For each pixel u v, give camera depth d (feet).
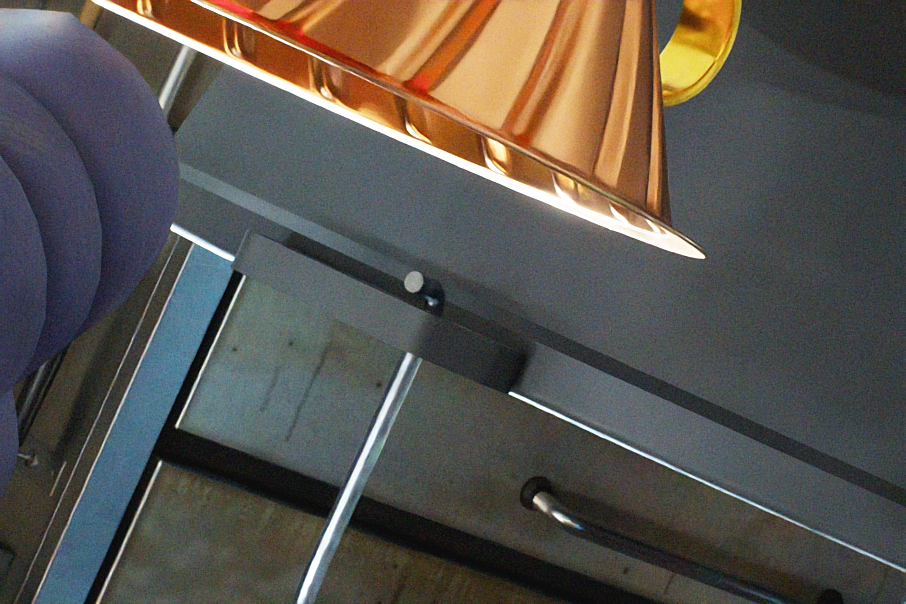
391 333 1.435
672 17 1.533
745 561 9.934
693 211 1.492
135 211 0.337
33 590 8.178
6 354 0.311
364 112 1.094
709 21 1.091
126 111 0.339
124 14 1.094
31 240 0.312
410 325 1.431
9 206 0.309
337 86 1.091
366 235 1.561
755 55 1.513
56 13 0.351
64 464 8.278
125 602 8.344
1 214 0.307
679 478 9.609
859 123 1.497
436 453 8.914
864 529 1.451
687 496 9.659
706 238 1.486
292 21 0.760
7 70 0.329
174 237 8.232
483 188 1.536
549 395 1.471
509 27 0.796
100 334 8.389
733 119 1.504
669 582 9.729
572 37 0.823
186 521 8.396
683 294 1.479
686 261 1.484
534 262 1.505
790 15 1.517
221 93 1.783
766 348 1.468
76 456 8.240
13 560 8.330
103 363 8.309
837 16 1.513
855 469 1.458
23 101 0.323
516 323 1.490
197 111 1.822
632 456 9.442
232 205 1.637
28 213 0.312
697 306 1.476
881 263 1.481
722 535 9.822
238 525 8.519
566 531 9.097
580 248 1.500
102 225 0.332
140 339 8.191
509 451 9.099
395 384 1.481
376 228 1.559
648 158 0.860
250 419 8.432
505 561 9.373
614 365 1.470
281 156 1.645
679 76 1.086
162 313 8.148
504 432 9.062
